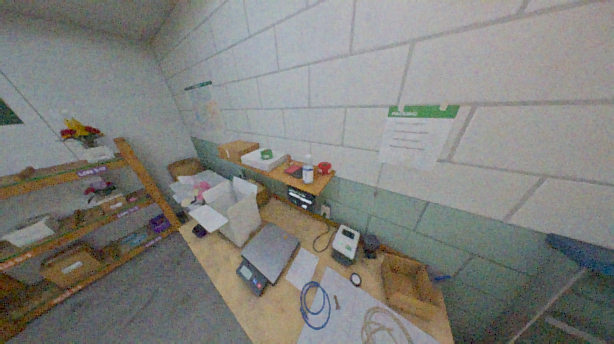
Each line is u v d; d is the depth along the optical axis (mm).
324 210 1002
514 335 477
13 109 1188
